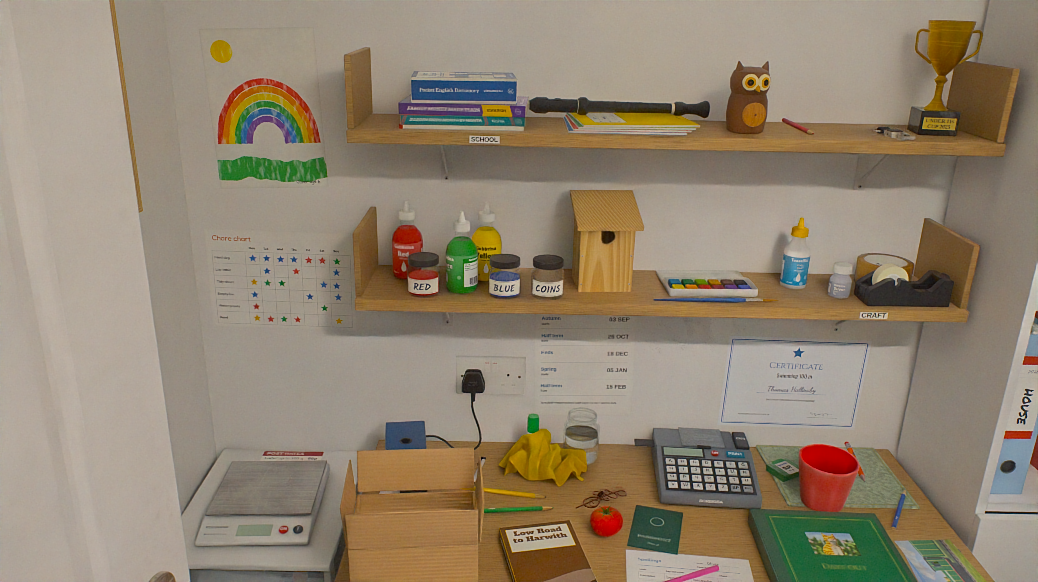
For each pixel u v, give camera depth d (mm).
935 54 1403
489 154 1579
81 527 809
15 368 703
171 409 1561
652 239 1636
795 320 1695
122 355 826
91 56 744
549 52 1515
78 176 745
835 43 1508
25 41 675
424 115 1381
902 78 1529
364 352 1721
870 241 1637
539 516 1522
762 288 1566
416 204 1613
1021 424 1448
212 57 1518
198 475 1703
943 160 1581
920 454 1678
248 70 1526
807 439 1790
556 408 1765
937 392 1617
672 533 1476
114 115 780
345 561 1392
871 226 1626
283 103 1546
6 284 685
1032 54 1340
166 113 1512
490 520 1508
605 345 1714
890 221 1623
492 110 1380
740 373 1735
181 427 1610
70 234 743
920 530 1506
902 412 1767
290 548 1468
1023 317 1350
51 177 715
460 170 1590
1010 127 1396
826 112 1551
